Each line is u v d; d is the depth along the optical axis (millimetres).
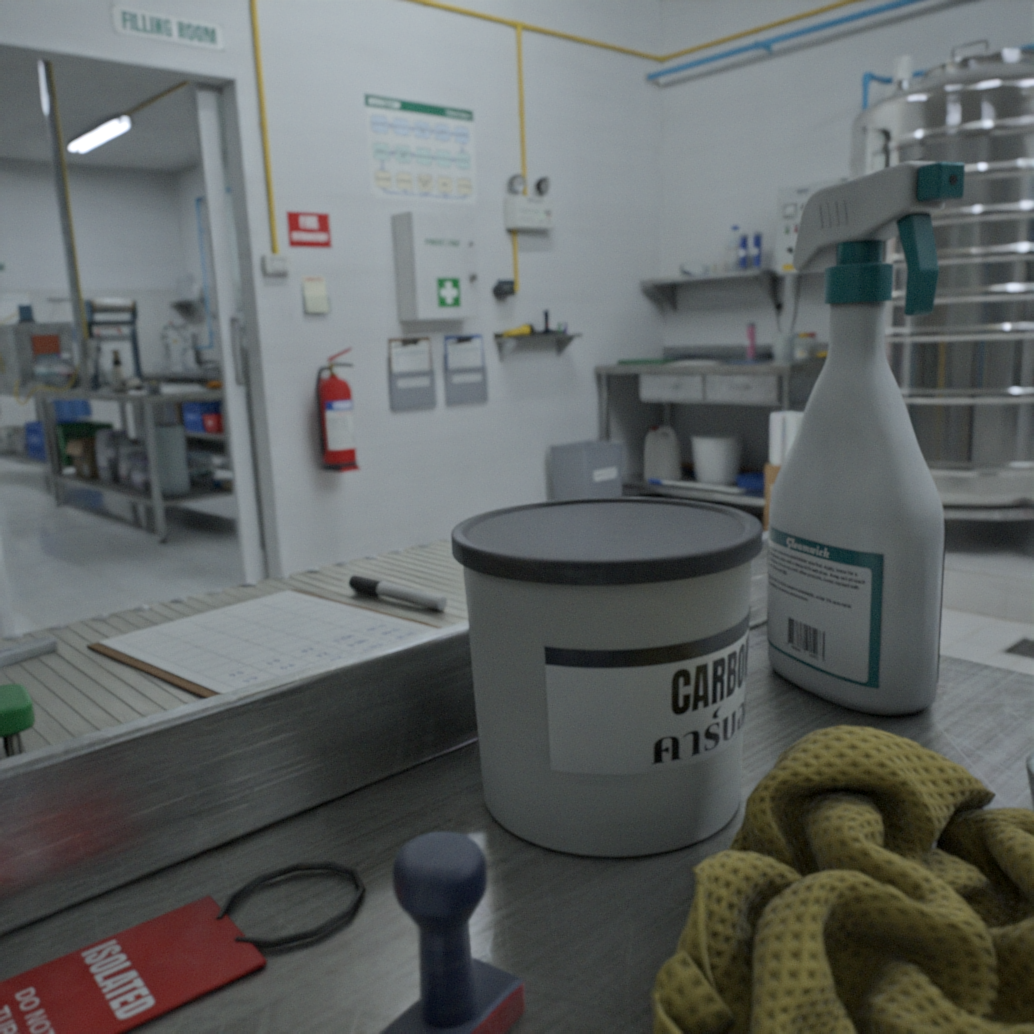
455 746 461
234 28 3597
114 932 330
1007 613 3259
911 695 472
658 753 353
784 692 517
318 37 3831
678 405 5503
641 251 5283
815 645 500
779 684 529
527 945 313
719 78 4949
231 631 888
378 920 330
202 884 357
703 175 5119
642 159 5198
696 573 337
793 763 328
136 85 6617
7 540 5387
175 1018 287
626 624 339
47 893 338
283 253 3843
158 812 362
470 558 361
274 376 3882
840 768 323
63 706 731
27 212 9097
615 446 4843
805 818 326
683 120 5157
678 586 340
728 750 374
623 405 5338
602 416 5232
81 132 7973
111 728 356
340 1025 281
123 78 6431
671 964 262
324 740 409
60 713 715
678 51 5109
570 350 5004
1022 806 388
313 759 407
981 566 3384
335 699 410
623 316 5248
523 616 351
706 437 5060
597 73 4892
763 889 293
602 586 335
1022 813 327
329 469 3964
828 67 4503
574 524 403
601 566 331
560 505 447
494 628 364
